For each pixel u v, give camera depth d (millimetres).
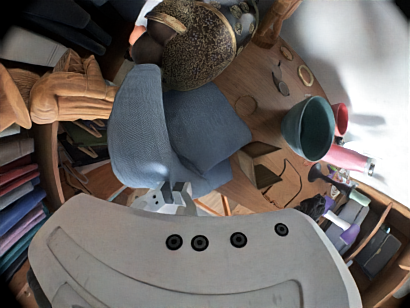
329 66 138
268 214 51
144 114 83
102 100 83
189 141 216
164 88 220
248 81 227
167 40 84
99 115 99
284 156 294
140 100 83
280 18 81
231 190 319
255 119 258
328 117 170
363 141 179
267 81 226
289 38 160
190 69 125
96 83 58
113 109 69
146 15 51
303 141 255
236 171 300
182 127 209
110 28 174
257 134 271
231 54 128
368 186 219
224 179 284
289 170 311
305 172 319
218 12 64
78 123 271
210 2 52
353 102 144
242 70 217
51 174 122
